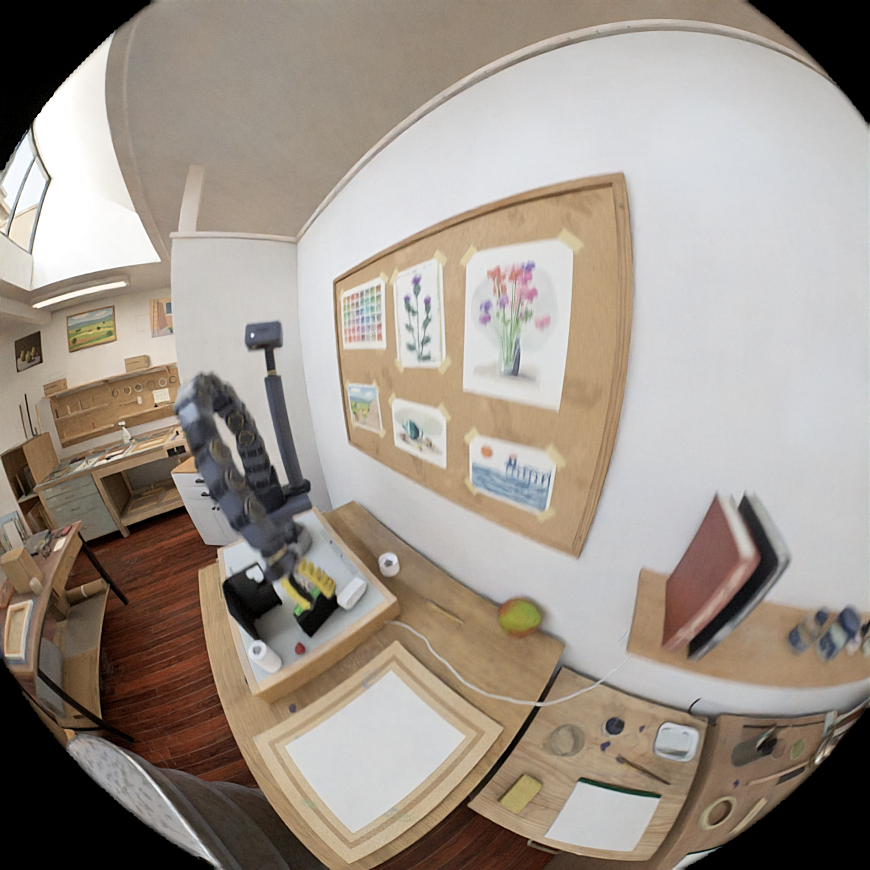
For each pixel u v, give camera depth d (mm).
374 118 585
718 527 179
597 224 249
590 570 387
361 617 459
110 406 1291
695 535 233
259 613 400
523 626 422
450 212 405
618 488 332
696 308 207
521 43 231
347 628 425
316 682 329
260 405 1068
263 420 1092
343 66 296
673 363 246
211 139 380
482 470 502
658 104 113
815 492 109
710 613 135
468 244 392
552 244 299
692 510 253
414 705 307
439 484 614
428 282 476
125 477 1438
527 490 437
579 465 361
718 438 218
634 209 216
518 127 259
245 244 810
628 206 210
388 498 859
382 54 278
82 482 762
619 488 330
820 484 103
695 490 248
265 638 351
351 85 390
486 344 424
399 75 380
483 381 448
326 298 848
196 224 609
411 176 437
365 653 424
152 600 756
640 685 313
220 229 1093
